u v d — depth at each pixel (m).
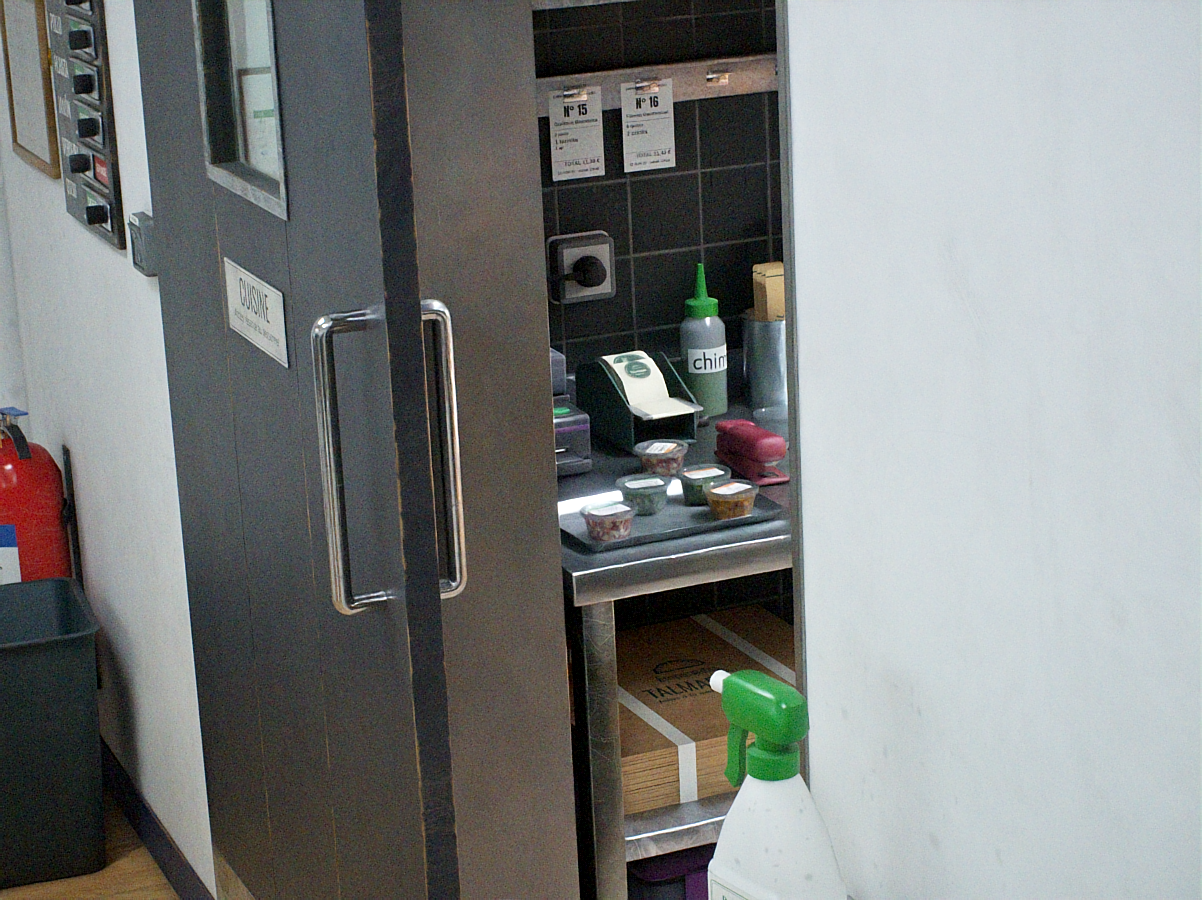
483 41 2.767
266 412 3.175
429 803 2.838
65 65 4.154
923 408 1.812
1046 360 1.657
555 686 2.976
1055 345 1.645
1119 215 1.559
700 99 3.553
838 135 1.865
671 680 3.391
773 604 3.778
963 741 1.829
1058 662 1.698
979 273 1.716
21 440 4.550
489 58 2.774
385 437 2.754
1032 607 1.718
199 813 4.122
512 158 2.810
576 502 3.181
